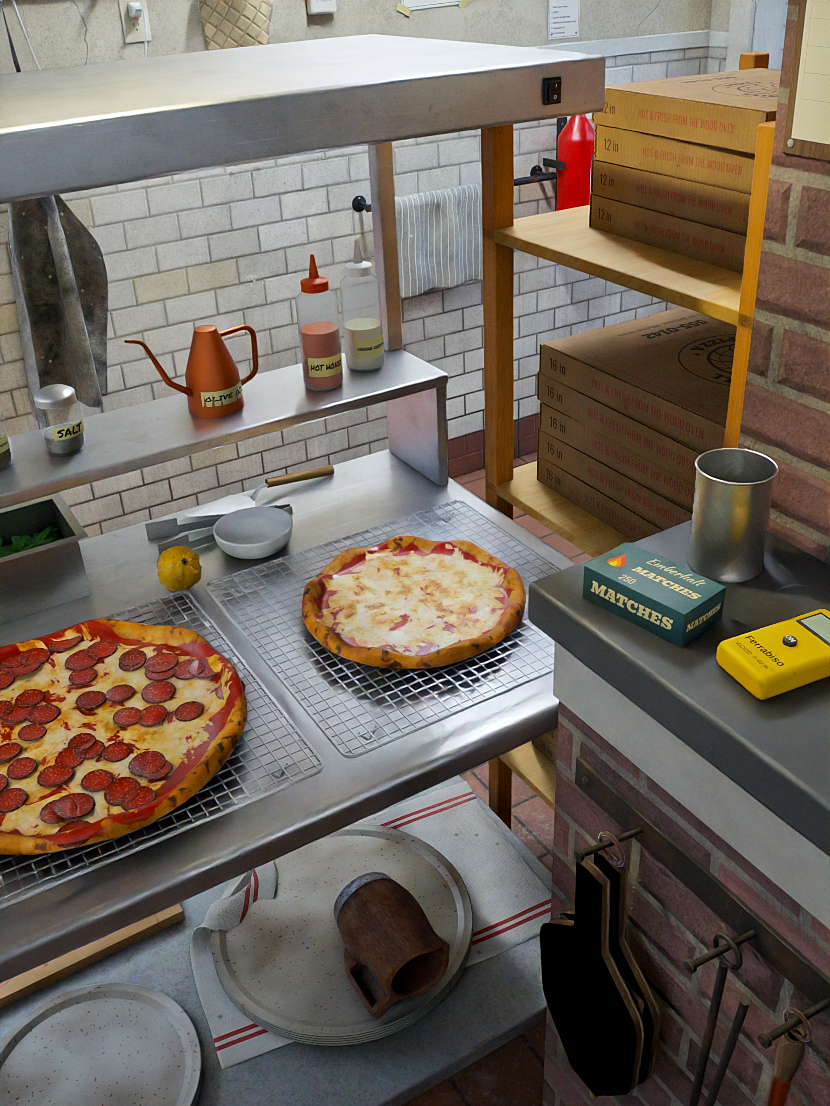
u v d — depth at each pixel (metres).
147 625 1.356
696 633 0.965
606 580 0.999
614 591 0.995
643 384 1.450
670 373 1.480
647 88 1.368
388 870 1.808
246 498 1.722
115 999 1.613
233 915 1.723
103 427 1.507
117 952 1.711
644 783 1.061
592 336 1.626
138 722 1.193
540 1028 1.831
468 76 1.042
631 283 1.295
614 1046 1.158
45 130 0.861
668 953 1.120
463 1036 1.552
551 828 2.243
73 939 0.993
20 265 2.601
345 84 0.985
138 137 0.903
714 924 1.027
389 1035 1.560
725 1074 1.092
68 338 2.726
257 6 2.600
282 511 1.596
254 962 1.654
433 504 1.679
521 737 1.220
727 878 0.985
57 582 1.455
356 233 3.086
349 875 1.802
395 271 1.659
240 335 3.033
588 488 1.613
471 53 1.186
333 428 3.339
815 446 1.041
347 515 1.661
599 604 1.019
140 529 1.652
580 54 1.129
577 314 3.667
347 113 0.993
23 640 1.401
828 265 0.961
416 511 1.662
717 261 1.304
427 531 1.605
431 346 3.401
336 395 1.569
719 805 0.945
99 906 1.005
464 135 3.132
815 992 0.912
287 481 1.733
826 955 0.891
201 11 2.577
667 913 1.097
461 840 1.893
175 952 1.707
